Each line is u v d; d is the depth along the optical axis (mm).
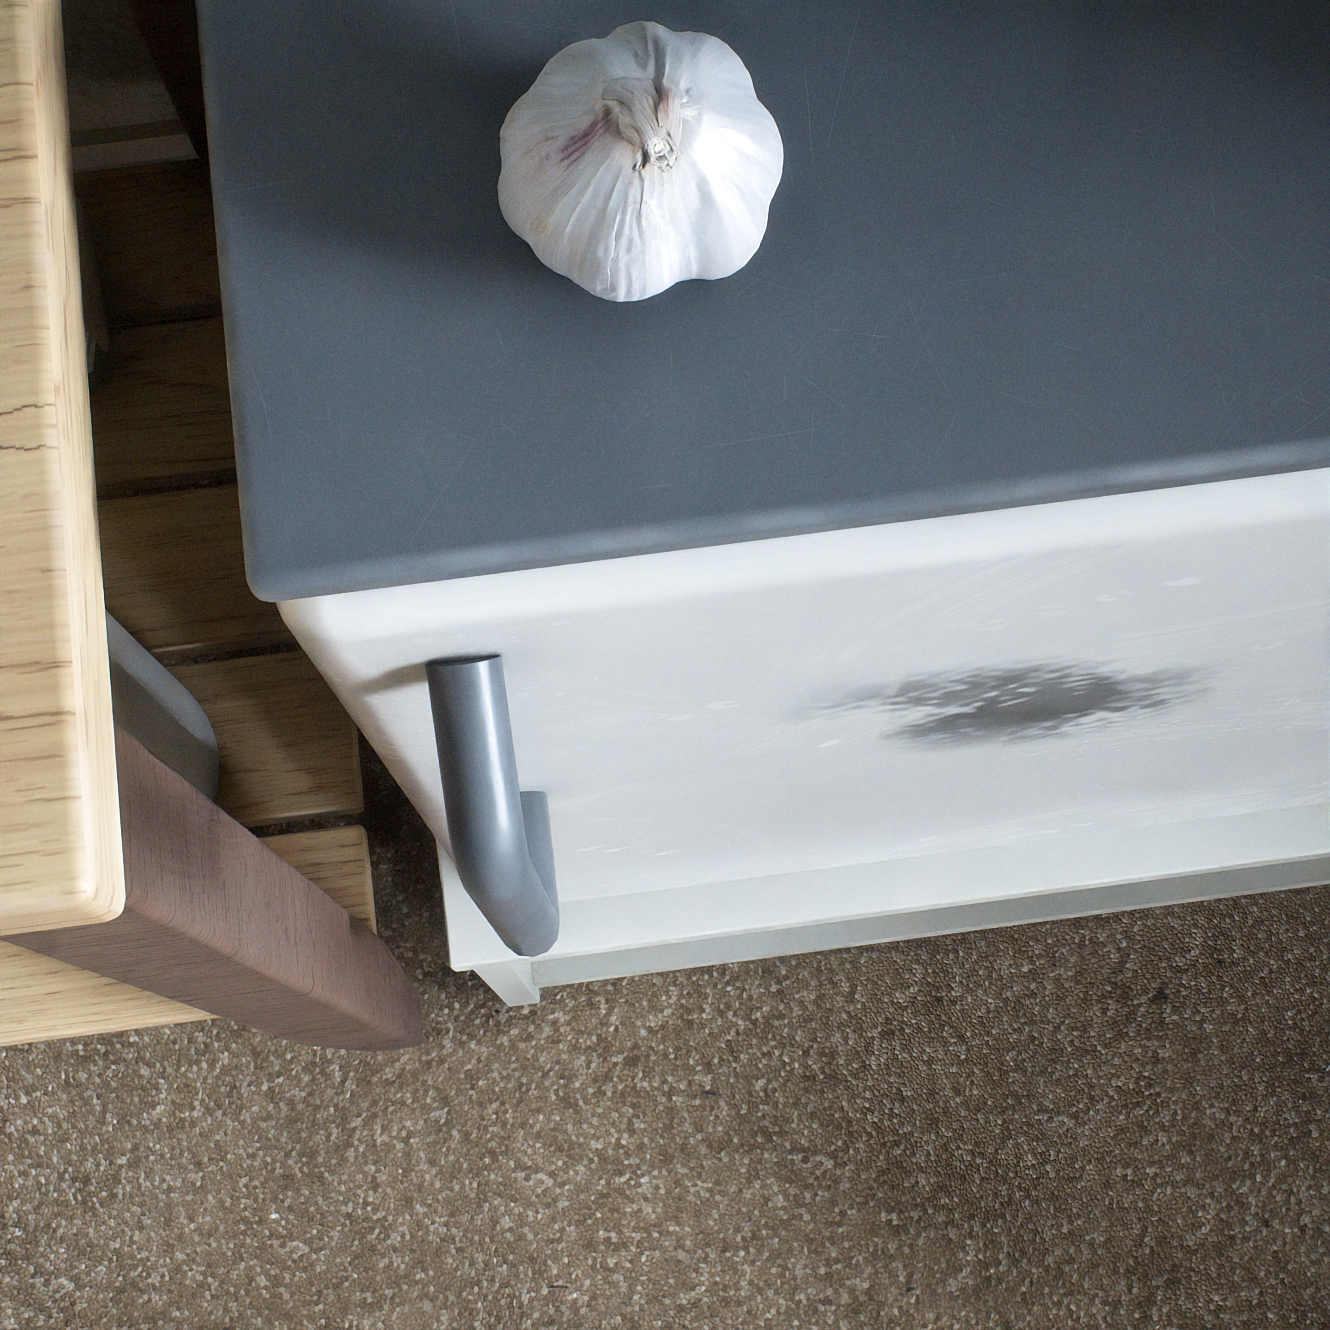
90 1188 1209
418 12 431
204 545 1069
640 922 897
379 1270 1198
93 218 1111
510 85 427
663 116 372
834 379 412
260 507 407
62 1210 1207
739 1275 1195
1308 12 429
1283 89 426
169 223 1110
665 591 430
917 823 778
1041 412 410
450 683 451
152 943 612
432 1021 1229
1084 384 412
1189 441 409
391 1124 1216
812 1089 1219
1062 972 1233
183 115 1025
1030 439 409
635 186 380
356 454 409
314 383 413
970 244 418
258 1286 1196
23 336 410
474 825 454
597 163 380
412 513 407
